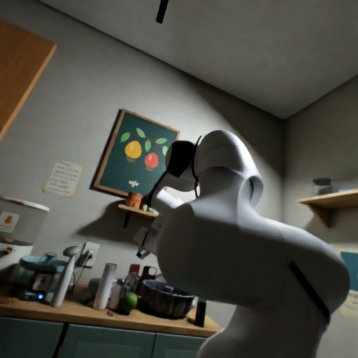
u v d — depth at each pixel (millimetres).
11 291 702
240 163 324
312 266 216
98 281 926
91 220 1149
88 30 1483
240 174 294
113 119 1362
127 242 1184
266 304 210
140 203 1273
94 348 647
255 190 309
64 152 1196
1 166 1067
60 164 1170
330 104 1553
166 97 1567
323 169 1442
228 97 1807
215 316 1247
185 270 186
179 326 757
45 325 621
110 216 1190
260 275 194
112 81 1438
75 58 1385
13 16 1311
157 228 899
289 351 189
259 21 1211
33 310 623
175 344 731
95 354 644
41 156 1147
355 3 1045
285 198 1681
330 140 1460
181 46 1461
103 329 669
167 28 1362
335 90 1549
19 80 1064
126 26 1408
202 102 1683
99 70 1425
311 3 1082
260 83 1612
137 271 1091
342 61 1325
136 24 1381
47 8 1413
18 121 1154
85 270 1074
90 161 1235
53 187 1125
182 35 1385
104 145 1292
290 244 219
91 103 1338
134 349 683
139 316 765
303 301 205
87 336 649
